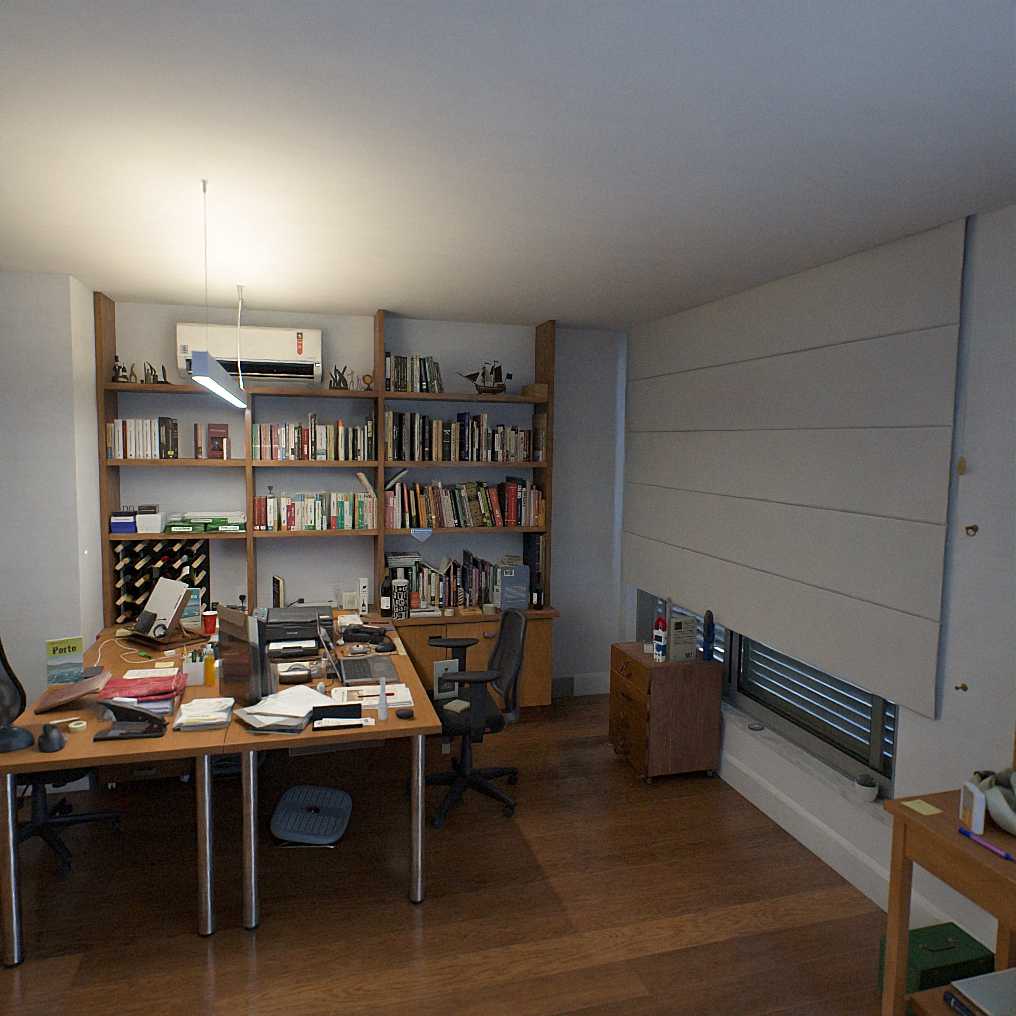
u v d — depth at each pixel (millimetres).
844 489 2985
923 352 2600
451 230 2661
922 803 2115
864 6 1269
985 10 1276
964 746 2482
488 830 3349
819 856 3165
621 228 2605
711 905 2828
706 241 2757
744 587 3667
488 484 4856
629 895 2883
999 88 1552
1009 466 2316
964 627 2478
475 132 1812
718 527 3893
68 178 2179
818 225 2536
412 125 1776
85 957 2497
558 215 2466
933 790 2605
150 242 2886
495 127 1781
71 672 2991
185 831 3303
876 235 2646
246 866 2620
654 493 4599
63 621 3601
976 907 2442
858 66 1470
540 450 4643
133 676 3183
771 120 1721
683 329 4234
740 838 3312
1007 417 2321
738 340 3701
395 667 3370
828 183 2129
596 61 1466
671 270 3227
